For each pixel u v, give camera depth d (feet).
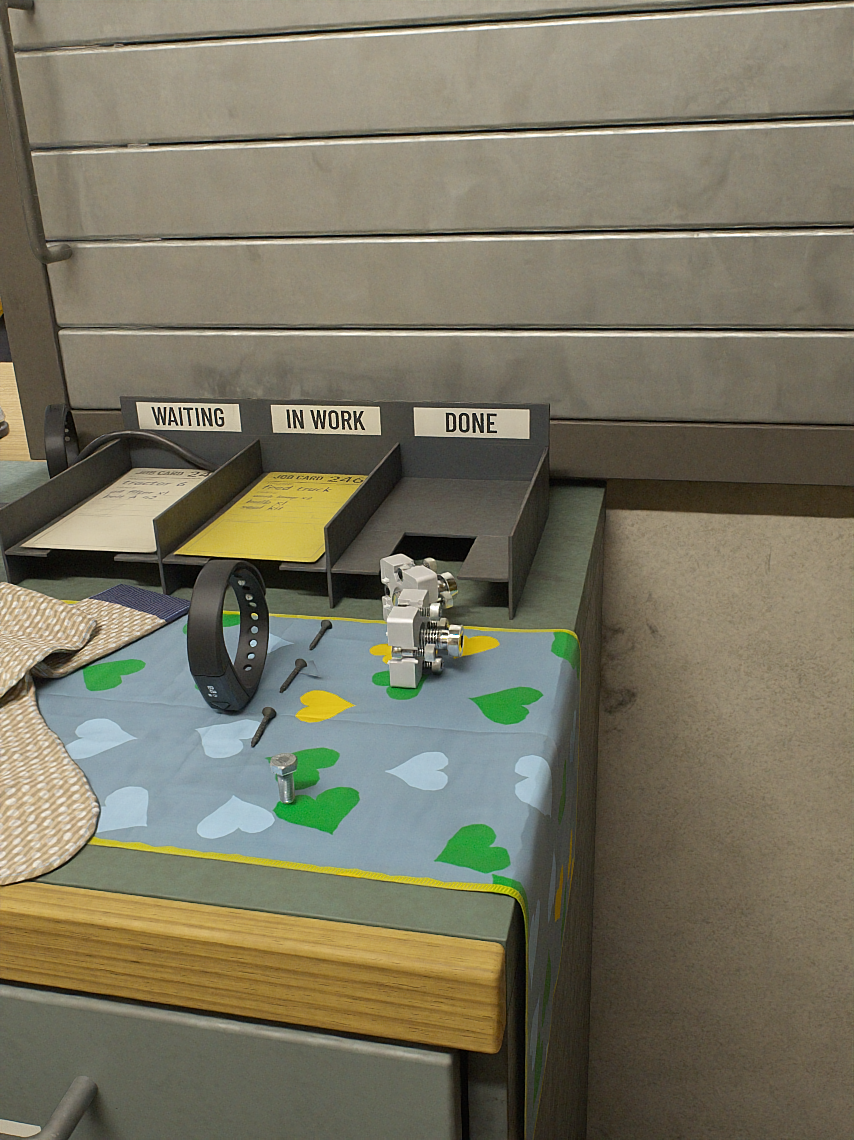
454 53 2.750
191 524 2.631
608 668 3.443
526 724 1.921
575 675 2.190
